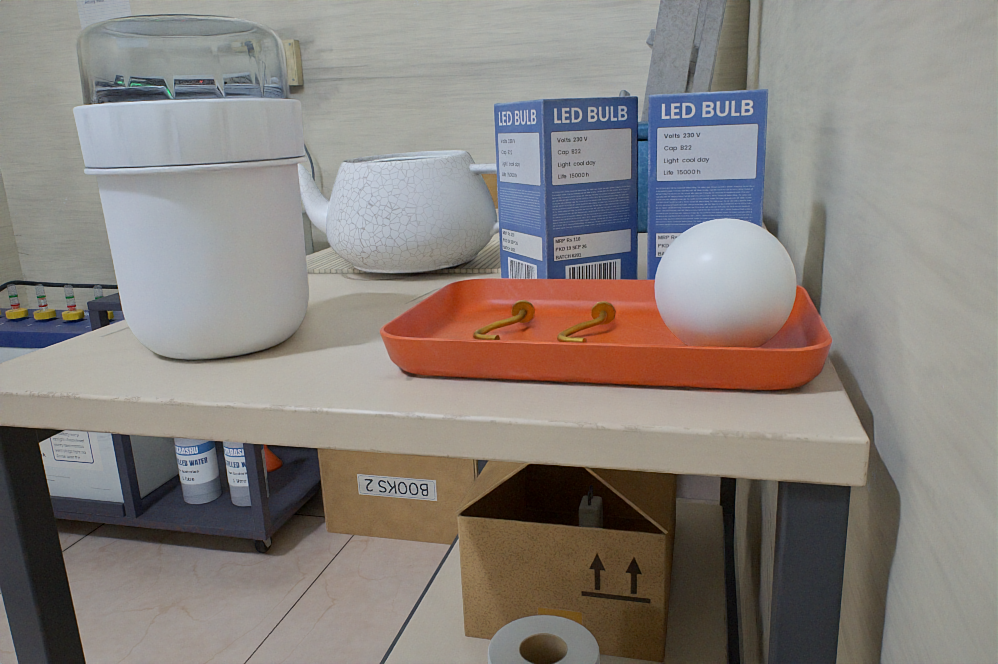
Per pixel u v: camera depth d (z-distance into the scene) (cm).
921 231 25.7
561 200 44.5
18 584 38.5
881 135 32.1
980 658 19.3
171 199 34.6
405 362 33.6
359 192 54.1
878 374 31.4
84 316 172.0
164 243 35.1
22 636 39.5
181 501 172.8
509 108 46.3
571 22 161.4
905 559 26.5
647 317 41.4
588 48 161.9
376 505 168.4
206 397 32.8
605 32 160.2
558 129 43.5
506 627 72.5
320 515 181.5
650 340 37.2
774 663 29.3
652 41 111.3
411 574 156.0
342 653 133.3
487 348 32.2
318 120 181.2
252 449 153.1
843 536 27.2
